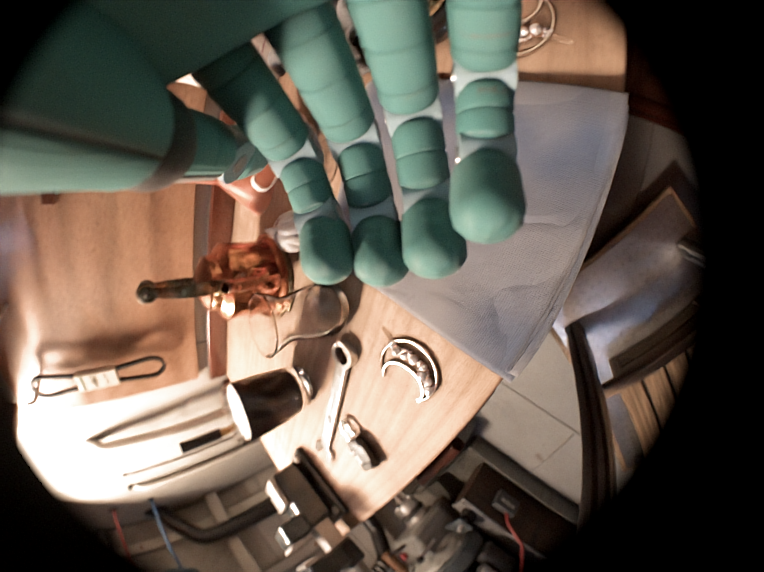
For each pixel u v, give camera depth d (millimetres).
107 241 349
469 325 153
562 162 104
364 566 218
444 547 575
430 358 180
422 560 525
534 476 711
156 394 542
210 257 301
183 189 408
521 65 115
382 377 222
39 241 265
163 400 564
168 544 516
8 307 242
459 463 960
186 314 510
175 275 461
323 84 52
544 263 117
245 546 749
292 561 707
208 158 54
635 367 301
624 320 453
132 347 446
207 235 489
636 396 326
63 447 372
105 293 374
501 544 540
